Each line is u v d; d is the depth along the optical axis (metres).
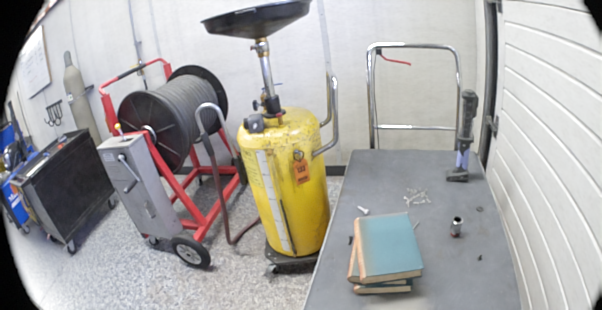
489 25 0.978
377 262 0.616
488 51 1.028
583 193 0.466
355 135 1.885
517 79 0.859
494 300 0.549
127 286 1.315
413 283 0.663
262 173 1.090
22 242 1.617
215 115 1.723
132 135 1.241
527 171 0.834
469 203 0.880
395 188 1.017
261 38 0.955
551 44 0.555
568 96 0.521
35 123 2.653
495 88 1.107
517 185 0.925
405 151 1.229
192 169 2.321
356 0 1.425
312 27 1.561
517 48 0.809
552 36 0.540
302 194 1.145
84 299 1.177
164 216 1.384
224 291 1.303
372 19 1.469
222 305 1.226
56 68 2.042
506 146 1.037
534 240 0.735
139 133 1.280
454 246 0.738
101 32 1.755
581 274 0.416
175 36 1.715
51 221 1.324
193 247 1.323
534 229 0.746
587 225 0.434
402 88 1.655
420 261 0.595
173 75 1.687
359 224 0.736
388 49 1.546
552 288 0.547
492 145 1.210
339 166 2.027
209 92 1.639
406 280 0.631
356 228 0.731
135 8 1.616
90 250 1.583
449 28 1.390
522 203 0.867
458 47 1.436
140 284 1.335
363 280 0.601
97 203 1.819
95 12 1.650
